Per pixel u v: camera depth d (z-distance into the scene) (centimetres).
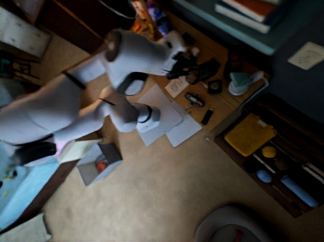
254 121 82.5
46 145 41.0
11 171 187.4
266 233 107.7
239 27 26.2
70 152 174.2
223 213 123.2
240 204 128.6
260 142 80.3
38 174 175.3
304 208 75.0
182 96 79.8
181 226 151.4
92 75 41.0
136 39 28.4
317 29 37.4
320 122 69.5
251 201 125.2
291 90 64.1
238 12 24.7
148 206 170.2
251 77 56.1
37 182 186.9
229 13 26.2
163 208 161.5
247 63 66.4
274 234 112.5
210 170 141.2
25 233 232.7
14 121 31.4
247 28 25.6
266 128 79.8
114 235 190.7
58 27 118.4
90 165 202.6
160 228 161.9
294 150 77.2
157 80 87.5
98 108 55.0
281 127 79.9
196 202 145.7
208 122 72.9
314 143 75.4
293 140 77.5
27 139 35.8
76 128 51.6
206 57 74.9
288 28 23.2
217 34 70.4
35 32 265.2
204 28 75.1
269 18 22.8
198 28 79.9
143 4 74.8
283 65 55.0
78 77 38.4
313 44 40.7
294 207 76.6
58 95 33.7
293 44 45.1
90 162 205.7
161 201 163.0
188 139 152.7
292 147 77.6
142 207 173.8
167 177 161.2
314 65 46.1
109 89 59.4
